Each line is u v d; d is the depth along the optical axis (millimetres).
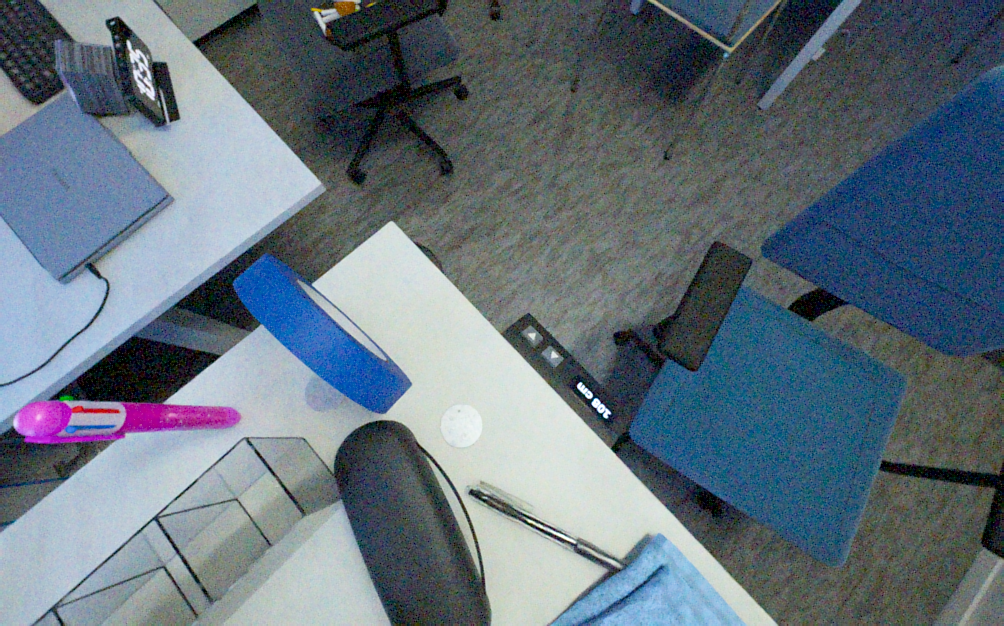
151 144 786
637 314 1453
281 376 330
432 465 311
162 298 700
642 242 1530
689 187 1595
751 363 939
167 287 706
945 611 1194
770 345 950
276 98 1710
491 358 334
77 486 307
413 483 272
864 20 1831
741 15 1106
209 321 1108
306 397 324
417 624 251
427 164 1623
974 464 1316
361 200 1578
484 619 256
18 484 753
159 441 316
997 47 1789
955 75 1747
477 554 272
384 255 359
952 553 1246
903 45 1792
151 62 809
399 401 324
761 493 863
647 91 1722
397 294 349
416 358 334
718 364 938
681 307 757
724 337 955
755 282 1487
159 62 831
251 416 321
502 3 1857
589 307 1460
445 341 338
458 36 1803
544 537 298
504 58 1770
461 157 1632
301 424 319
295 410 322
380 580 260
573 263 1507
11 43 826
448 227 1547
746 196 1584
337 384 222
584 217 1559
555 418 321
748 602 287
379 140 1654
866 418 905
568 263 1507
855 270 796
